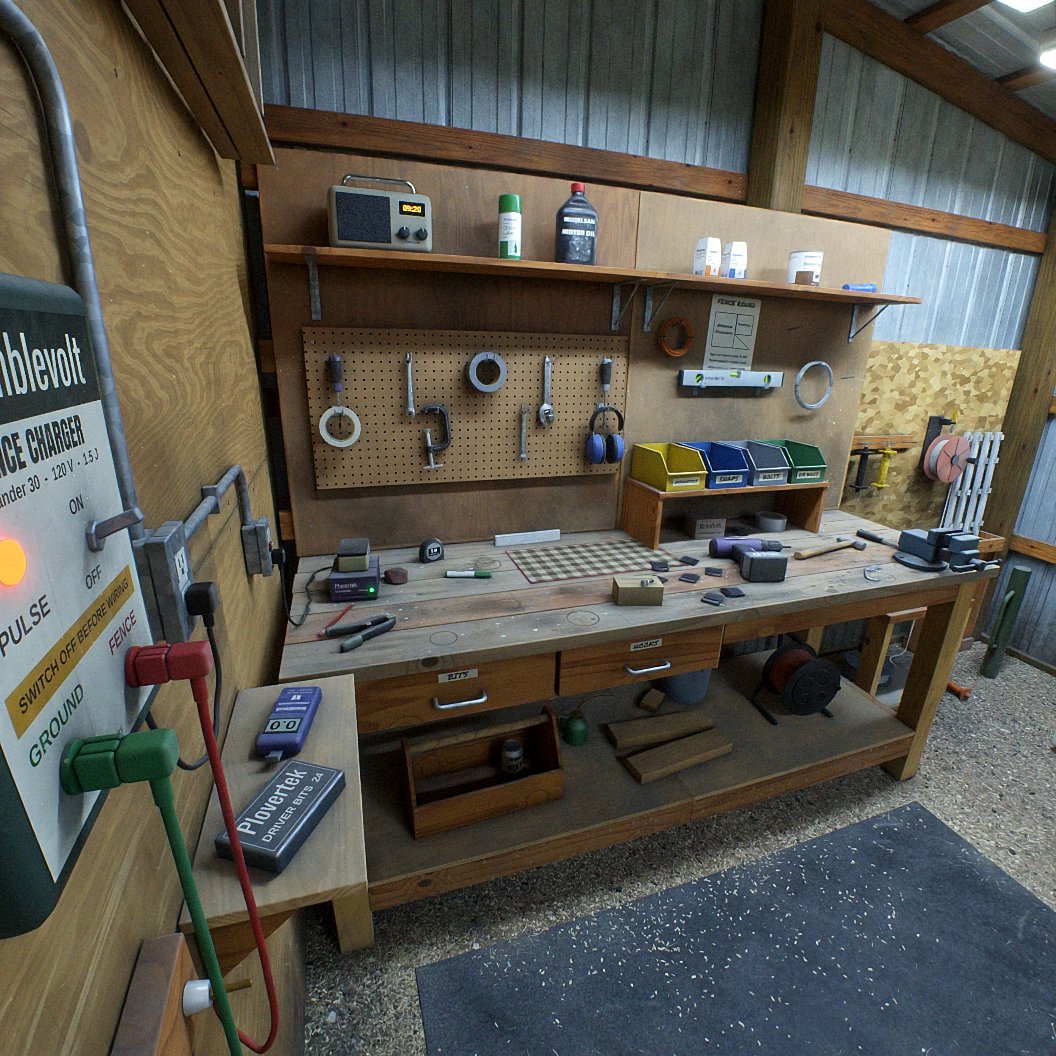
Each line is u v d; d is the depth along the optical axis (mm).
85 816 256
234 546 1053
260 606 1279
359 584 1410
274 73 1460
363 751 1831
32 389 243
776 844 1791
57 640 248
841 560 1794
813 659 2006
